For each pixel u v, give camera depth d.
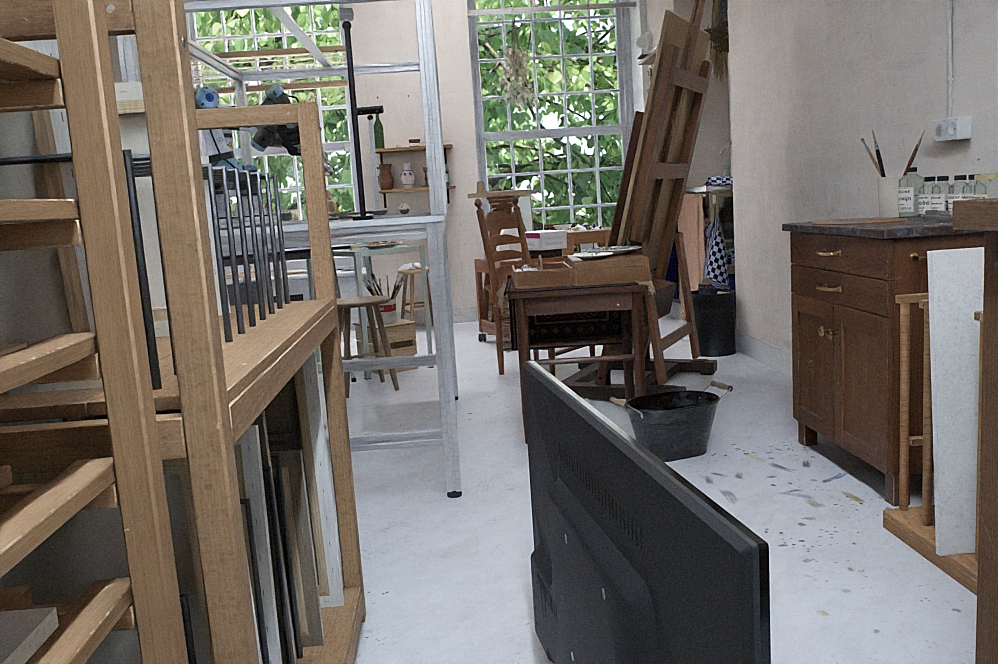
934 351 1.929
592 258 3.241
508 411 3.792
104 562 1.005
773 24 4.006
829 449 2.960
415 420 3.741
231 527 0.903
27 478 0.958
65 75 0.757
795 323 2.958
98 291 0.786
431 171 2.565
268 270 1.600
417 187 6.537
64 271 0.956
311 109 1.772
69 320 0.988
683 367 4.295
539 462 1.612
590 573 1.219
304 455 1.753
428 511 2.621
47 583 1.006
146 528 0.820
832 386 2.702
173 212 0.853
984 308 1.254
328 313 1.731
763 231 4.335
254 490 1.384
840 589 1.946
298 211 6.891
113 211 0.776
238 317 1.361
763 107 4.209
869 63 3.151
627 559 1.111
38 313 0.984
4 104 0.758
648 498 1.006
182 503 0.995
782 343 4.196
